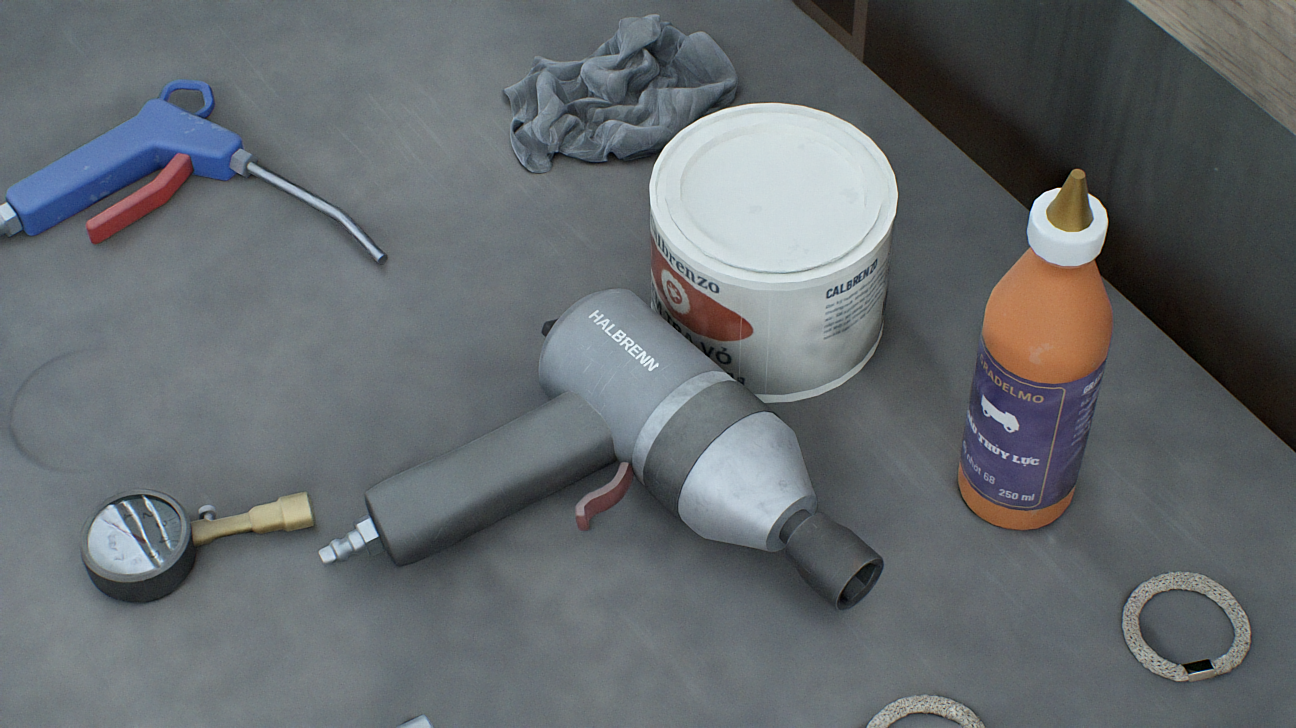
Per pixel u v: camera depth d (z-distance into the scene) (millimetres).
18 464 1044
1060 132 1339
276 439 1053
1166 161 1259
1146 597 983
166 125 1164
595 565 1004
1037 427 947
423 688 962
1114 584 993
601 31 1240
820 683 962
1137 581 994
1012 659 968
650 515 1022
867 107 1198
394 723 950
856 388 1070
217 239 1139
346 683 964
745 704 955
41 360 1086
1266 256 1219
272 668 969
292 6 1258
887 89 1207
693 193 1039
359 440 1052
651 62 1187
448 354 1086
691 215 1030
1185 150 1238
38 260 1131
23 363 1085
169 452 1048
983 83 1387
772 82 1211
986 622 981
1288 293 1217
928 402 1063
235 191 1161
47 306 1110
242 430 1056
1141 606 979
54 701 958
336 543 990
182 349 1090
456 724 950
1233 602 978
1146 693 955
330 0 1261
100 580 980
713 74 1203
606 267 1123
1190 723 945
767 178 1044
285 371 1080
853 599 964
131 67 1227
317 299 1111
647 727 948
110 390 1073
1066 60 1297
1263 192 1195
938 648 972
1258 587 991
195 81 1198
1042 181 1382
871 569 963
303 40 1239
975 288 1111
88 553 983
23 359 1087
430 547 990
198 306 1109
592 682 963
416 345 1090
